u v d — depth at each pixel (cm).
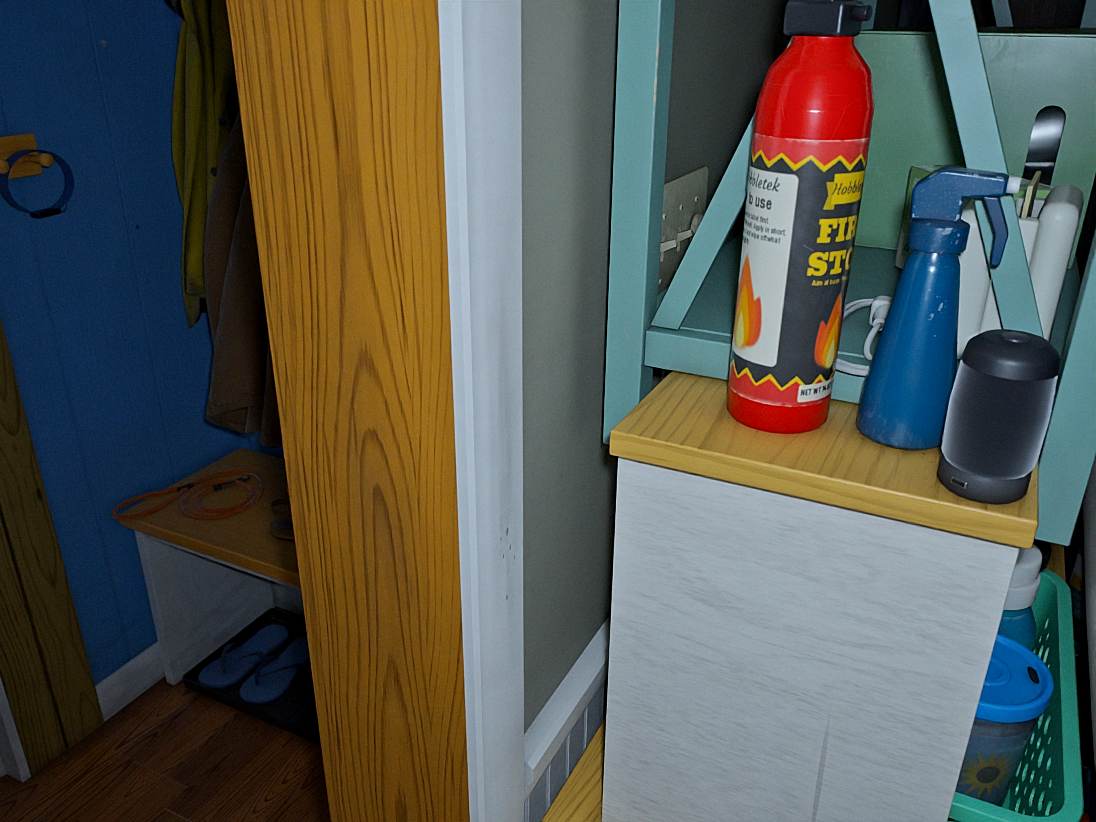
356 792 73.6
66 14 159.3
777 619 58.5
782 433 56.7
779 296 53.1
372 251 52.3
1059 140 84.4
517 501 60.7
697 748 65.7
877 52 83.1
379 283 53.0
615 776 70.7
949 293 51.4
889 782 59.3
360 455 59.0
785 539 56.1
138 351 187.0
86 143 167.5
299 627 226.1
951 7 50.2
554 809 75.3
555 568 74.1
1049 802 63.8
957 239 50.2
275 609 228.5
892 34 82.0
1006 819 58.7
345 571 64.0
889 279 78.9
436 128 47.4
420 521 58.7
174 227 189.2
